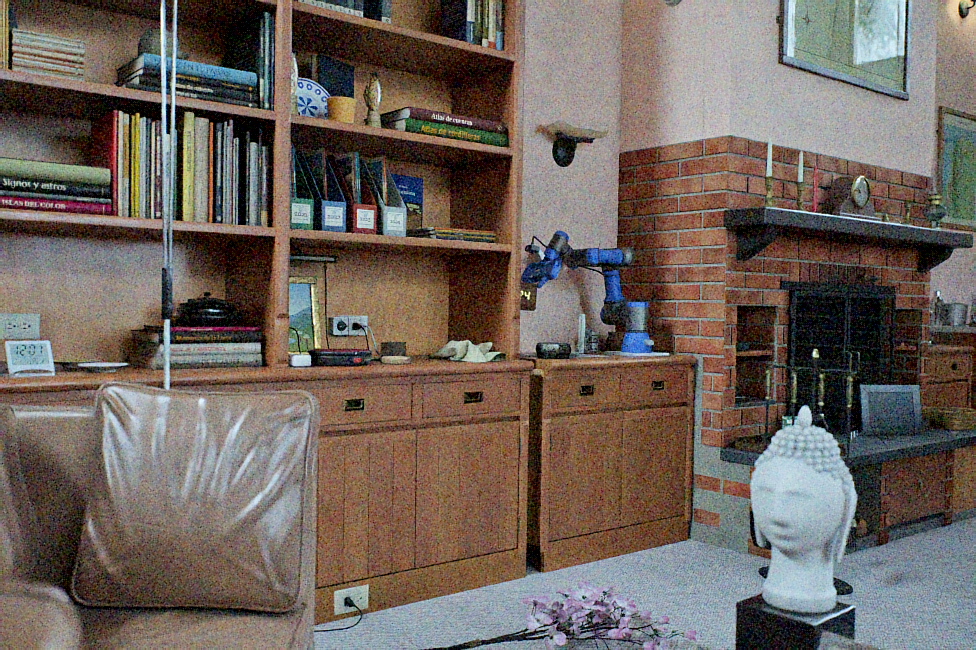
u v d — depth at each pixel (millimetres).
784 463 1472
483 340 3352
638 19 4004
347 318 3199
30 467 1839
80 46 2332
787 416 3846
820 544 1467
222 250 2952
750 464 3547
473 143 3095
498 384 3119
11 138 2560
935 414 4415
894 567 3425
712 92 3693
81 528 1832
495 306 3295
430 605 2907
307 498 1764
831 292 4055
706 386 3715
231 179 2595
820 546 1477
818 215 3689
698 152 3741
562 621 2430
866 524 3742
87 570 1659
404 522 2897
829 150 4083
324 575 2724
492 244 3160
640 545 3596
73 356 2680
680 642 2620
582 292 3980
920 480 3916
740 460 3583
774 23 3795
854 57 4169
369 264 3297
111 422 1724
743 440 3679
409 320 3412
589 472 3407
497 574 3143
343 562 2764
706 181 3710
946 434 4204
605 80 4025
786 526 1454
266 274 2718
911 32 4503
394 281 3365
